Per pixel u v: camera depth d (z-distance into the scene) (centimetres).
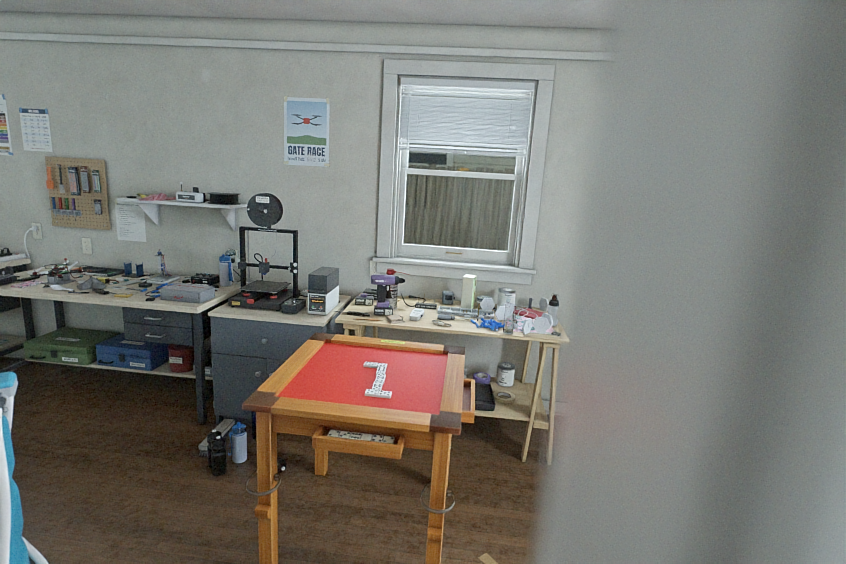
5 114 318.7
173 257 327.3
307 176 304.9
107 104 309.5
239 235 287.5
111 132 313.2
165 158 312.9
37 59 308.3
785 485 7.1
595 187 17.4
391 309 264.7
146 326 270.1
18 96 315.0
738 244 8.0
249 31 289.8
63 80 309.3
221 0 258.0
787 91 7.0
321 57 288.4
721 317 8.3
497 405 270.8
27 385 316.1
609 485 13.4
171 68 299.9
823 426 6.5
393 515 216.7
